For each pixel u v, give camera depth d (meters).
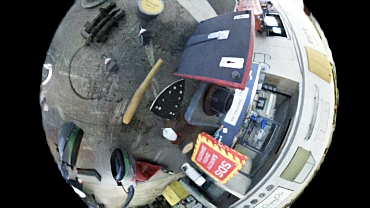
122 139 0.198
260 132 2.238
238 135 1.496
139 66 0.189
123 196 0.880
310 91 0.666
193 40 0.234
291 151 0.751
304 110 0.777
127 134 0.208
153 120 0.262
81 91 0.096
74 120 0.082
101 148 0.146
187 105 0.347
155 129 0.275
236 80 0.123
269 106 2.158
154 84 0.233
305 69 0.789
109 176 0.154
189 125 0.396
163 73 0.241
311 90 0.636
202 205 1.364
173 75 0.266
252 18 0.113
